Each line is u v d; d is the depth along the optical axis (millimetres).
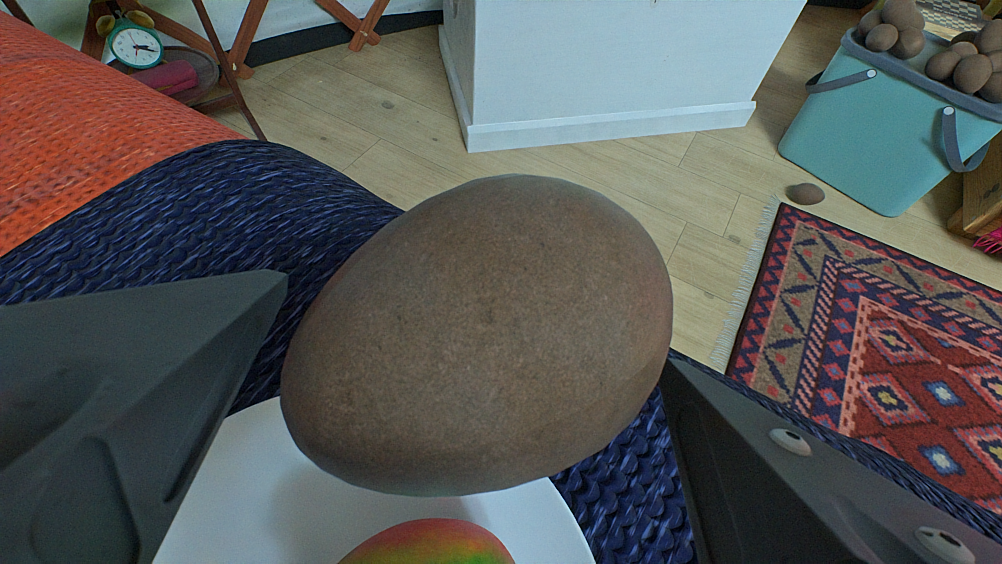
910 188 1202
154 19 1224
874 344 1057
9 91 425
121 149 393
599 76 1248
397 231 80
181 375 56
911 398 987
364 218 371
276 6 1411
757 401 326
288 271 326
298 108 1406
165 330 61
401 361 68
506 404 69
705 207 1277
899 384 1004
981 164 1280
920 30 1154
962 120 1055
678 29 1186
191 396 60
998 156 1225
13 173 370
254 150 403
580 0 1073
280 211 359
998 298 1149
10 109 412
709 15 1173
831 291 1134
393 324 70
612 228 81
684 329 1054
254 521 232
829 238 1229
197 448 68
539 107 1287
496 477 76
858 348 1048
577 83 1251
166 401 53
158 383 51
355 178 1256
